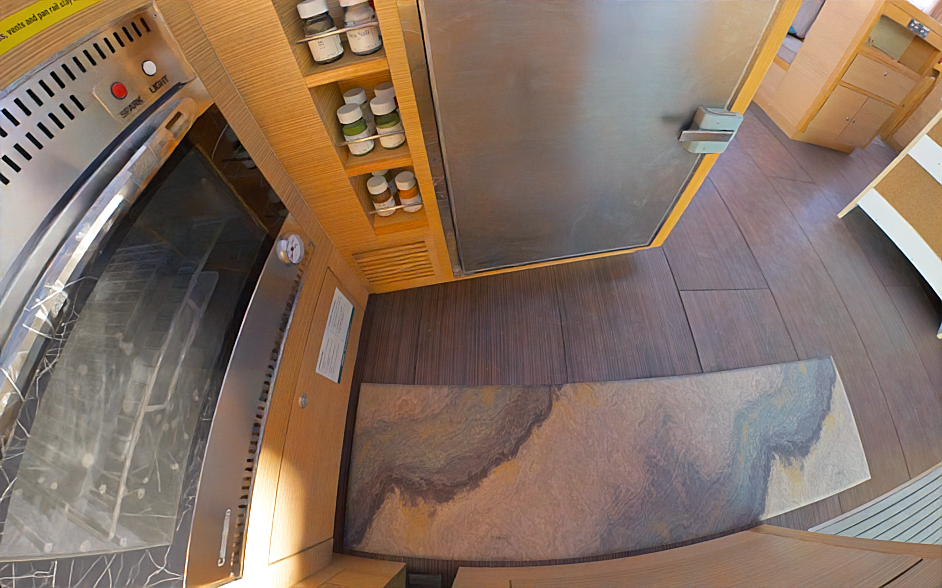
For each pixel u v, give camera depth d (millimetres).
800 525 491
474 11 292
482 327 825
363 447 664
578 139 480
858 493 493
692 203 1055
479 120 425
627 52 353
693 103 431
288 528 381
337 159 444
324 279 574
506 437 672
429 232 639
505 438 671
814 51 1035
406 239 644
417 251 686
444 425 691
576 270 909
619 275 895
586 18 311
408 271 750
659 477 601
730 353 748
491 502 599
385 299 880
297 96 343
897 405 589
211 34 241
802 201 1077
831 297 816
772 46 341
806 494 522
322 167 449
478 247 696
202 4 211
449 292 885
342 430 609
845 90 996
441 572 527
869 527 439
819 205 1067
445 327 829
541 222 656
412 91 378
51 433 172
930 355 648
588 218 670
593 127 462
